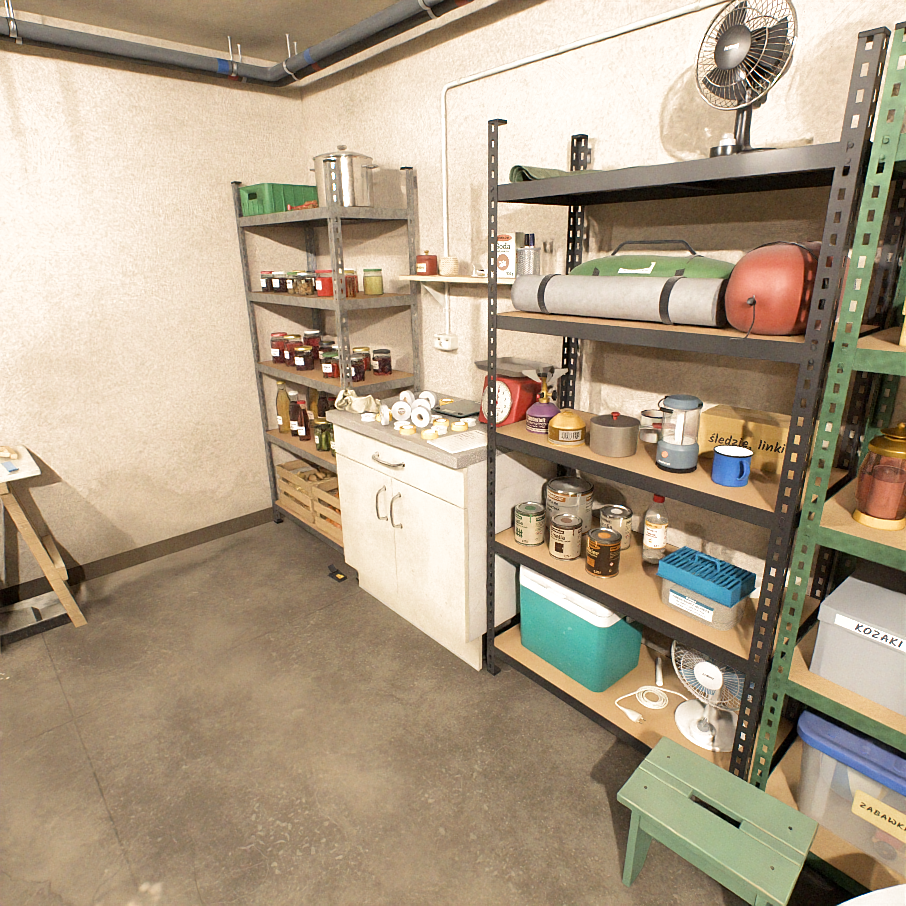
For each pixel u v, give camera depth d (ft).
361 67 8.414
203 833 5.170
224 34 8.106
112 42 7.286
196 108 8.730
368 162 7.777
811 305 3.641
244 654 7.474
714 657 4.726
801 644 4.682
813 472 3.853
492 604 6.721
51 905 4.617
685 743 5.486
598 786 5.554
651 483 4.793
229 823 5.257
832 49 4.387
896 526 3.810
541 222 6.703
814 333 3.664
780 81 4.677
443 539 6.663
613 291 4.887
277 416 10.333
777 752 5.422
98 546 9.228
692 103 5.205
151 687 6.931
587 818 5.244
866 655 4.052
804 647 4.646
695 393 5.798
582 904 4.558
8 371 7.958
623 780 5.612
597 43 5.728
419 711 6.498
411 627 7.951
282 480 10.702
